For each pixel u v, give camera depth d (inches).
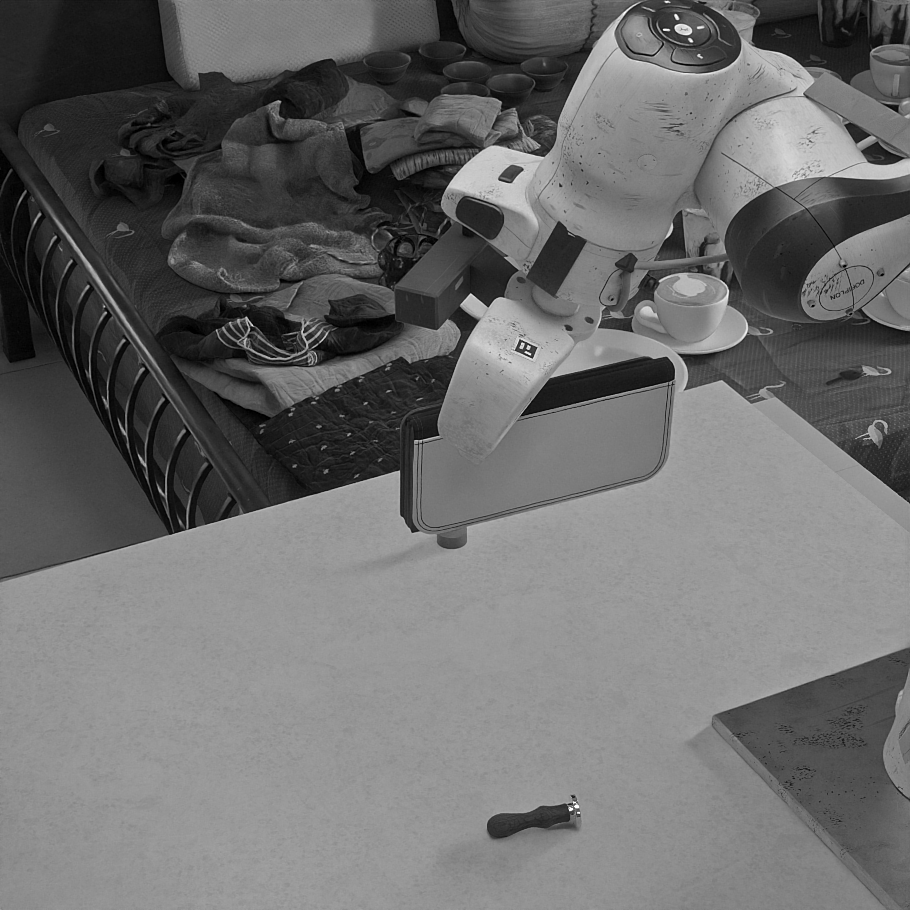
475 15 141.72
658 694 69.09
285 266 117.25
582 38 142.94
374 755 66.75
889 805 63.75
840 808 63.67
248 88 133.49
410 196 125.13
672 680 69.69
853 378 108.02
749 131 49.46
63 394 144.01
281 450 99.43
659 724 67.82
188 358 107.58
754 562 75.23
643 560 75.43
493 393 51.08
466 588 74.17
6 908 61.32
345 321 106.28
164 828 64.07
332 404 101.19
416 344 105.85
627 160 48.54
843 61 143.67
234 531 77.34
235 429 105.90
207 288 116.88
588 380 56.31
